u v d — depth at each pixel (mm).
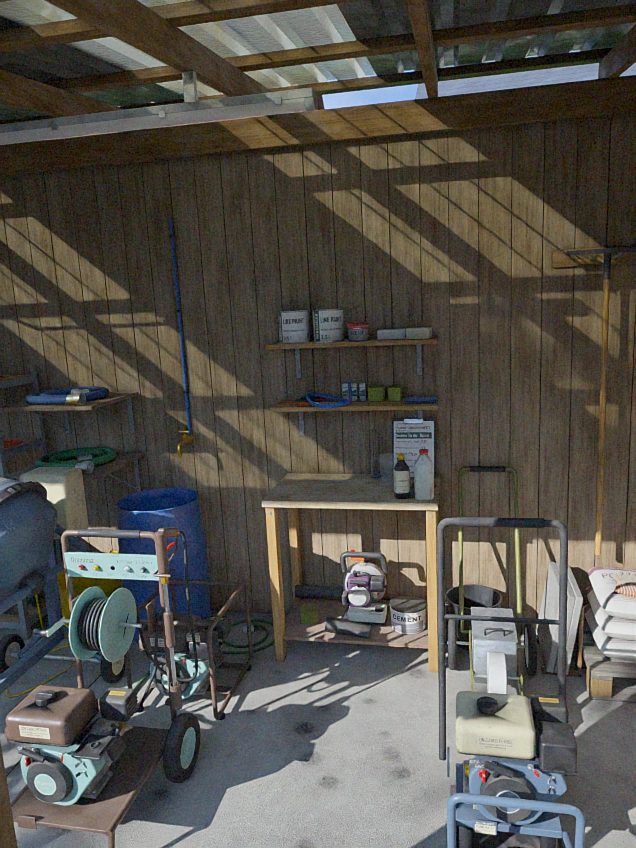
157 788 2497
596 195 3043
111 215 3542
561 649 2216
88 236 3592
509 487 3412
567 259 3106
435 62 2780
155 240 3519
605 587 3036
